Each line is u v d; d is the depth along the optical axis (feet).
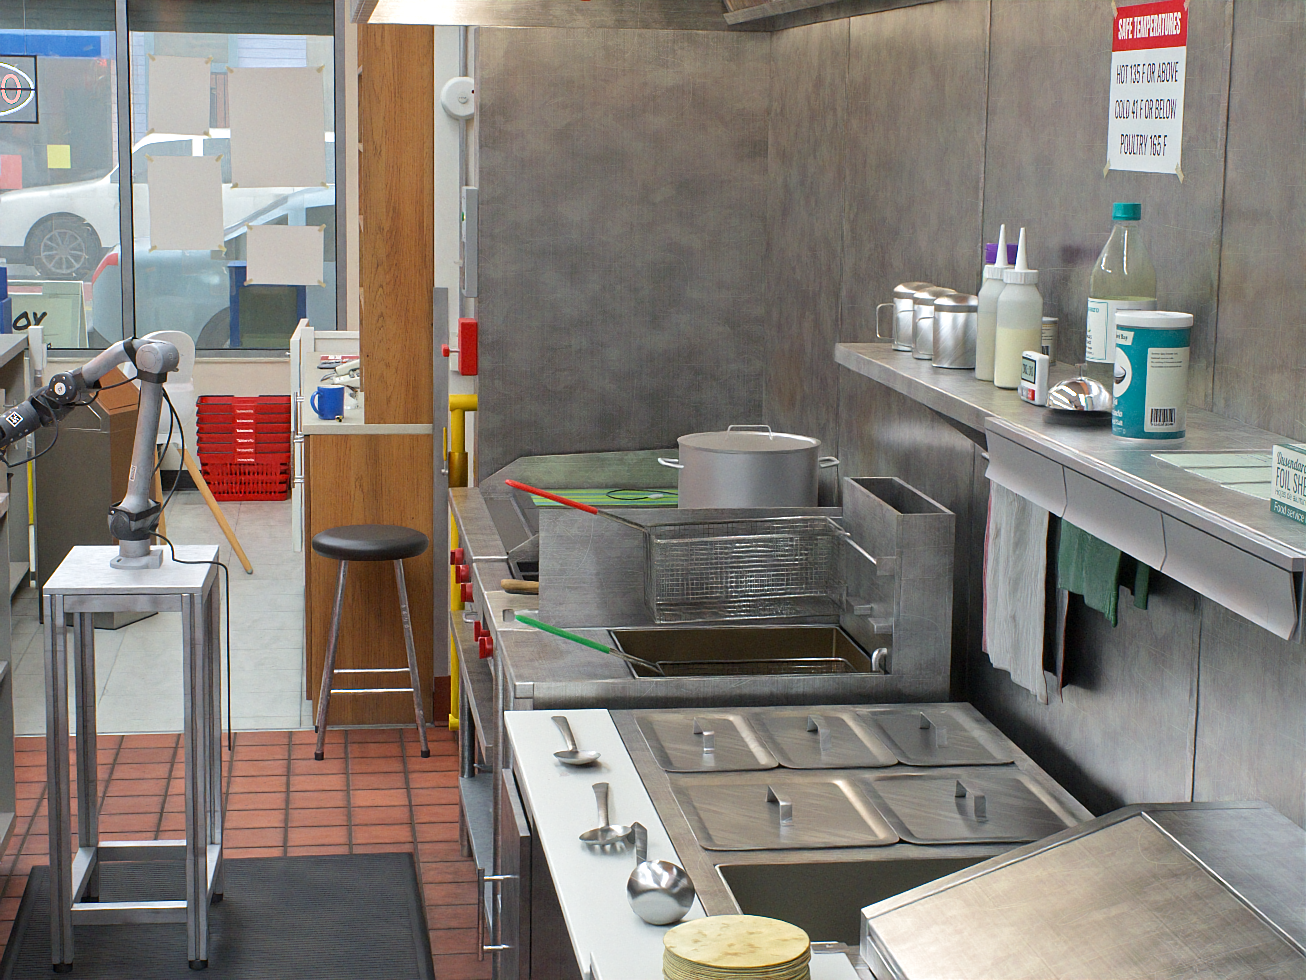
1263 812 8.361
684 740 11.595
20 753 21.758
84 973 16.167
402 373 22.448
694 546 12.937
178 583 15.920
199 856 16.137
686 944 7.802
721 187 18.638
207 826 17.539
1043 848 8.330
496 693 14.537
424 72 22.037
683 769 11.027
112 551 17.039
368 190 22.134
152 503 16.581
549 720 11.913
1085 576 10.249
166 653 25.832
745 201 18.683
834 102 16.230
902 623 12.481
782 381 18.135
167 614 27.831
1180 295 9.732
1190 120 9.609
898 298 11.636
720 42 18.458
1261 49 8.885
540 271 18.541
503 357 18.606
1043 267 11.569
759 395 18.946
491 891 16.050
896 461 14.555
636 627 13.609
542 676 12.386
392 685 22.910
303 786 20.811
